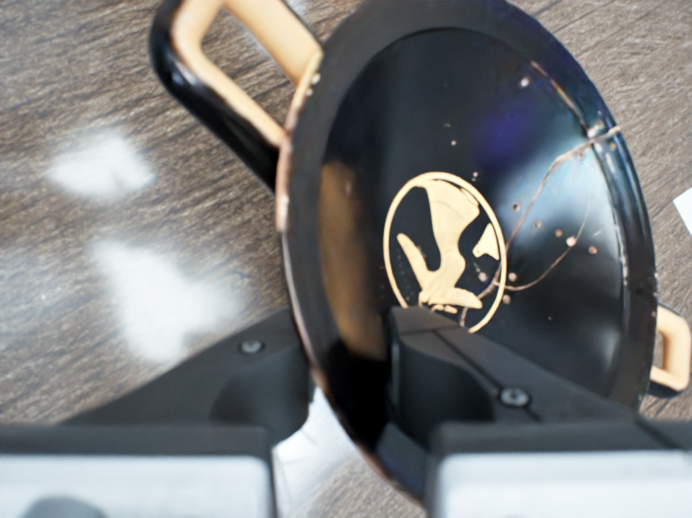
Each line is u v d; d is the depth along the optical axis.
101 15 0.248
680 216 0.340
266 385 0.094
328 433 0.254
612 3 0.347
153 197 0.244
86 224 0.234
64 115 0.237
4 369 0.217
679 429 0.053
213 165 0.254
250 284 0.252
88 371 0.227
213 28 0.263
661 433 0.053
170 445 0.052
